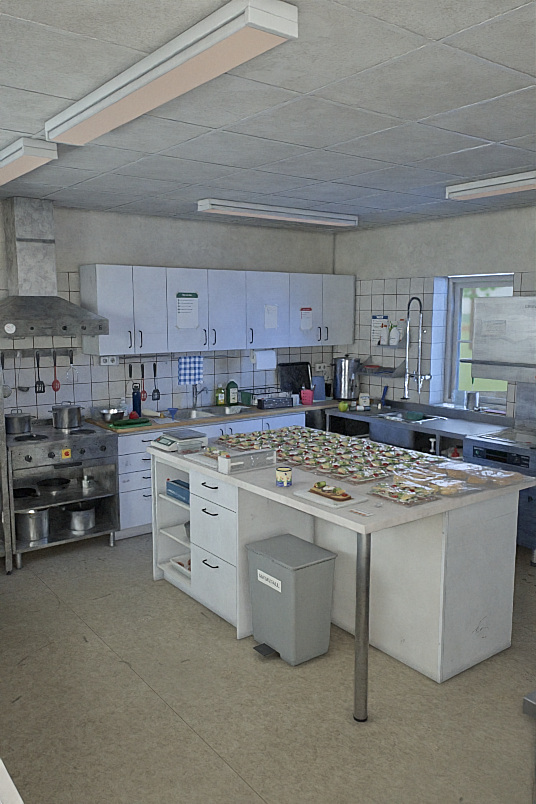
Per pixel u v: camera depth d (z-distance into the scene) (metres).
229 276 5.760
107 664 3.394
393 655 3.461
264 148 3.270
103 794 2.501
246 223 6.143
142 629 3.758
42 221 4.832
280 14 1.710
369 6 1.747
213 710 3.008
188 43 1.885
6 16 1.810
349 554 3.662
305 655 3.399
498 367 4.765
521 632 3.737
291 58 2.102
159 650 3.529
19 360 5.102
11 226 4.789
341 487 3.320
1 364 4.981
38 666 3.380
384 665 3.384
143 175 3.941
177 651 3.518
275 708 3.022
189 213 5.505
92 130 2.665
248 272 5.877
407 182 4.154
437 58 2.108
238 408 6.033
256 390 6.524
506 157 3.484
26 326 4.536
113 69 2.204
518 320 4.608
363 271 6.621
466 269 5.658
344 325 6.665
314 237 6.750
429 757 2.703
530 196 4.701
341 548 3.711
